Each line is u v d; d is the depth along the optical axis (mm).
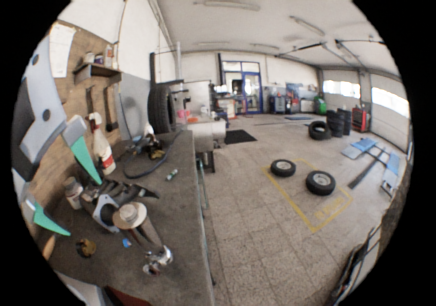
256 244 925
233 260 810
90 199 196
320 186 1260
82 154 61
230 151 2820
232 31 3418
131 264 148
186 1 1568
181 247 204
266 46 4585
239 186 1749
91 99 514
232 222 1212
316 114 6995
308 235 838
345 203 961
